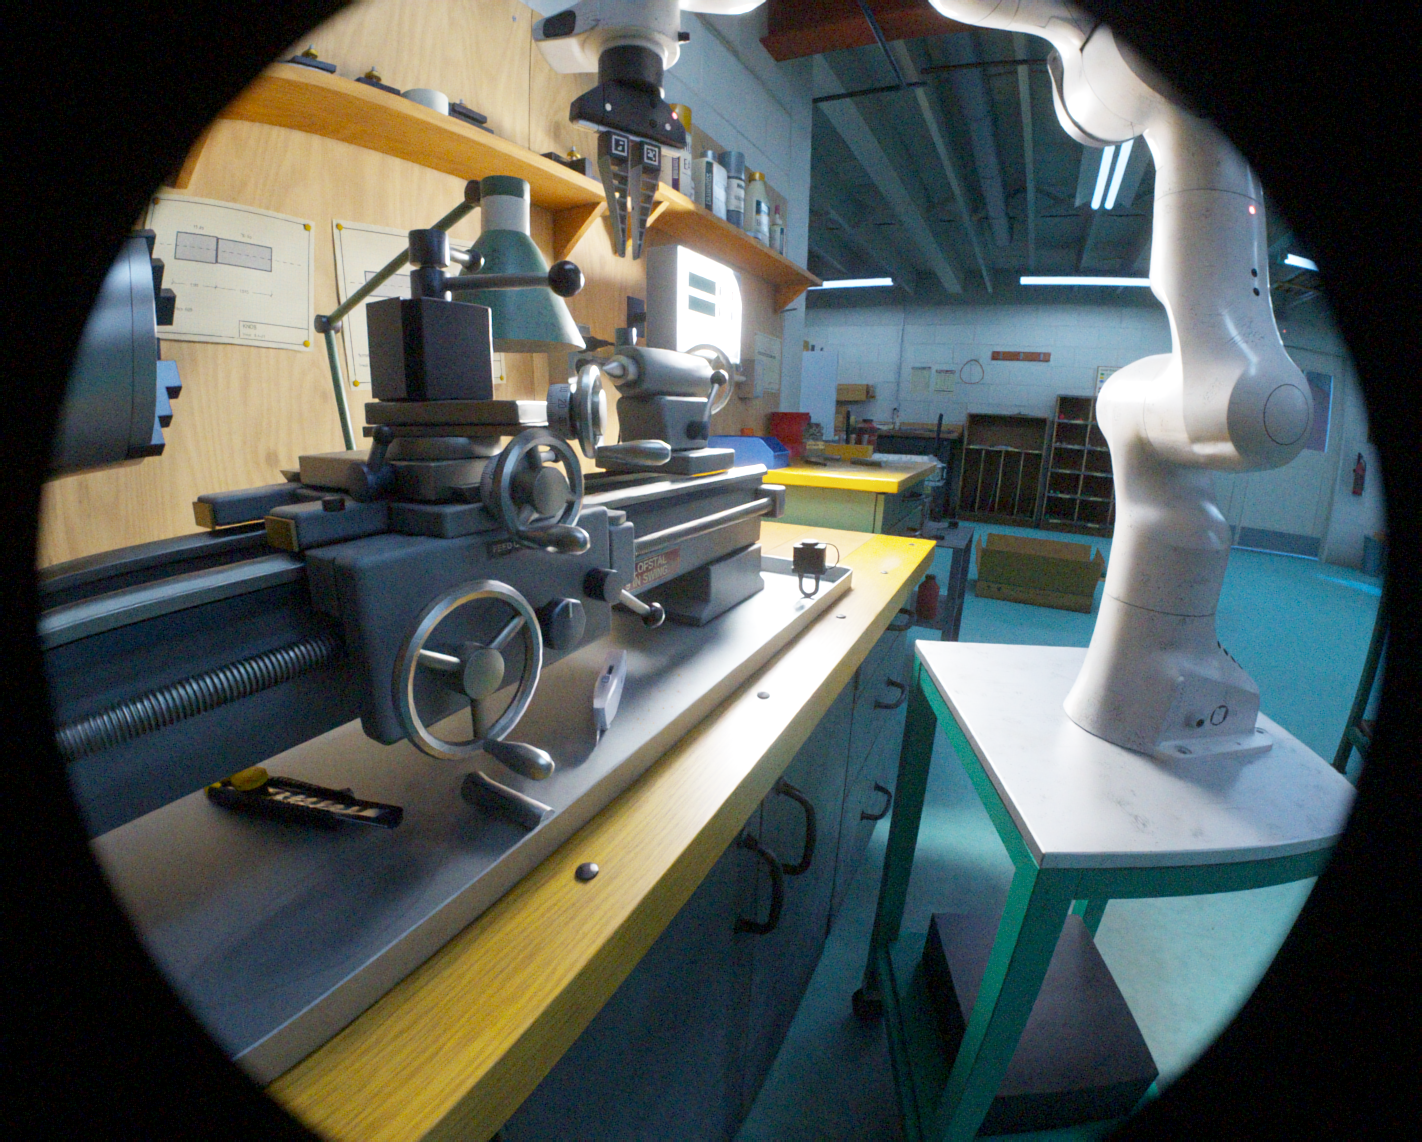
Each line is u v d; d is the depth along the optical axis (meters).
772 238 1.591
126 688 0.234
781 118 1.747
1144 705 0.546
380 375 0.333
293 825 0.353
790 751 0.527
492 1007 0.250
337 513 0.312
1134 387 0.544
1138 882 0.424
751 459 1.484
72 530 0.480
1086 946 0.802
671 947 0.448
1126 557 0.555
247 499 0.365
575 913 0.308
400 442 0.333
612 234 1.139
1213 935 1.126
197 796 0.369
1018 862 0.462
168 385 0.267
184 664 0.258
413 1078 0.213
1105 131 0.491
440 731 0.476
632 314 1.229
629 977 0.393
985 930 0.846
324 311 0.687
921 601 2.338
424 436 0.342
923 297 6.147
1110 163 2.454
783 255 1.609
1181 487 0.544
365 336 0.741
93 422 0.217
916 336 6.281
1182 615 0.525
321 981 0.249
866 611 0.803
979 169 2.917
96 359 0.205
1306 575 4.336
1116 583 0.570
